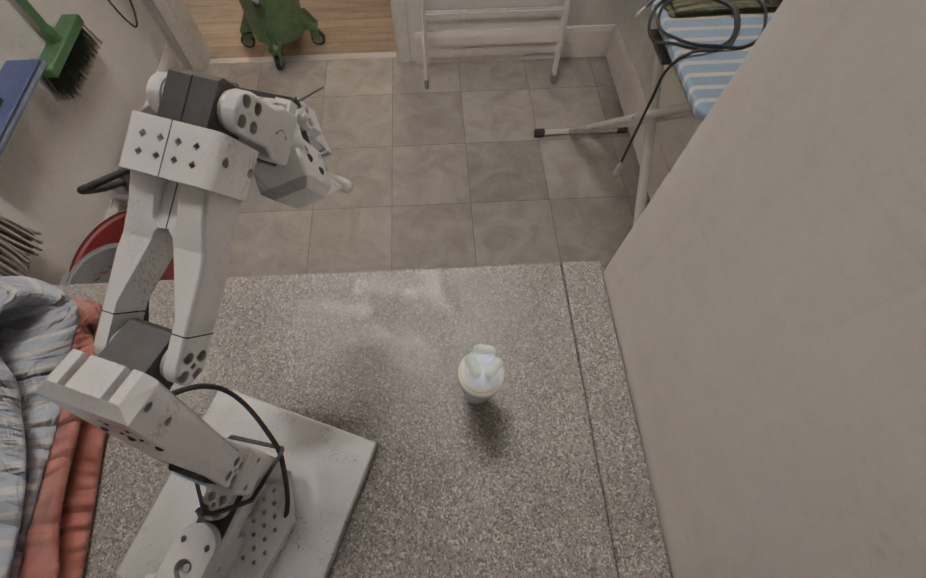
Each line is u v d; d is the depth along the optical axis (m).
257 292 0.533
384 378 0.486
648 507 0.430
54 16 1.333
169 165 0.214
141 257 0.229
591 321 0.514
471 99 1.932
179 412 0.237
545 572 0.407
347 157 1.794
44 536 0.389
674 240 0.379
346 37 2.118
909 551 0.197
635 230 0.452
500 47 1.982
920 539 0.192
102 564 0.412
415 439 0.458
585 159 1.781
